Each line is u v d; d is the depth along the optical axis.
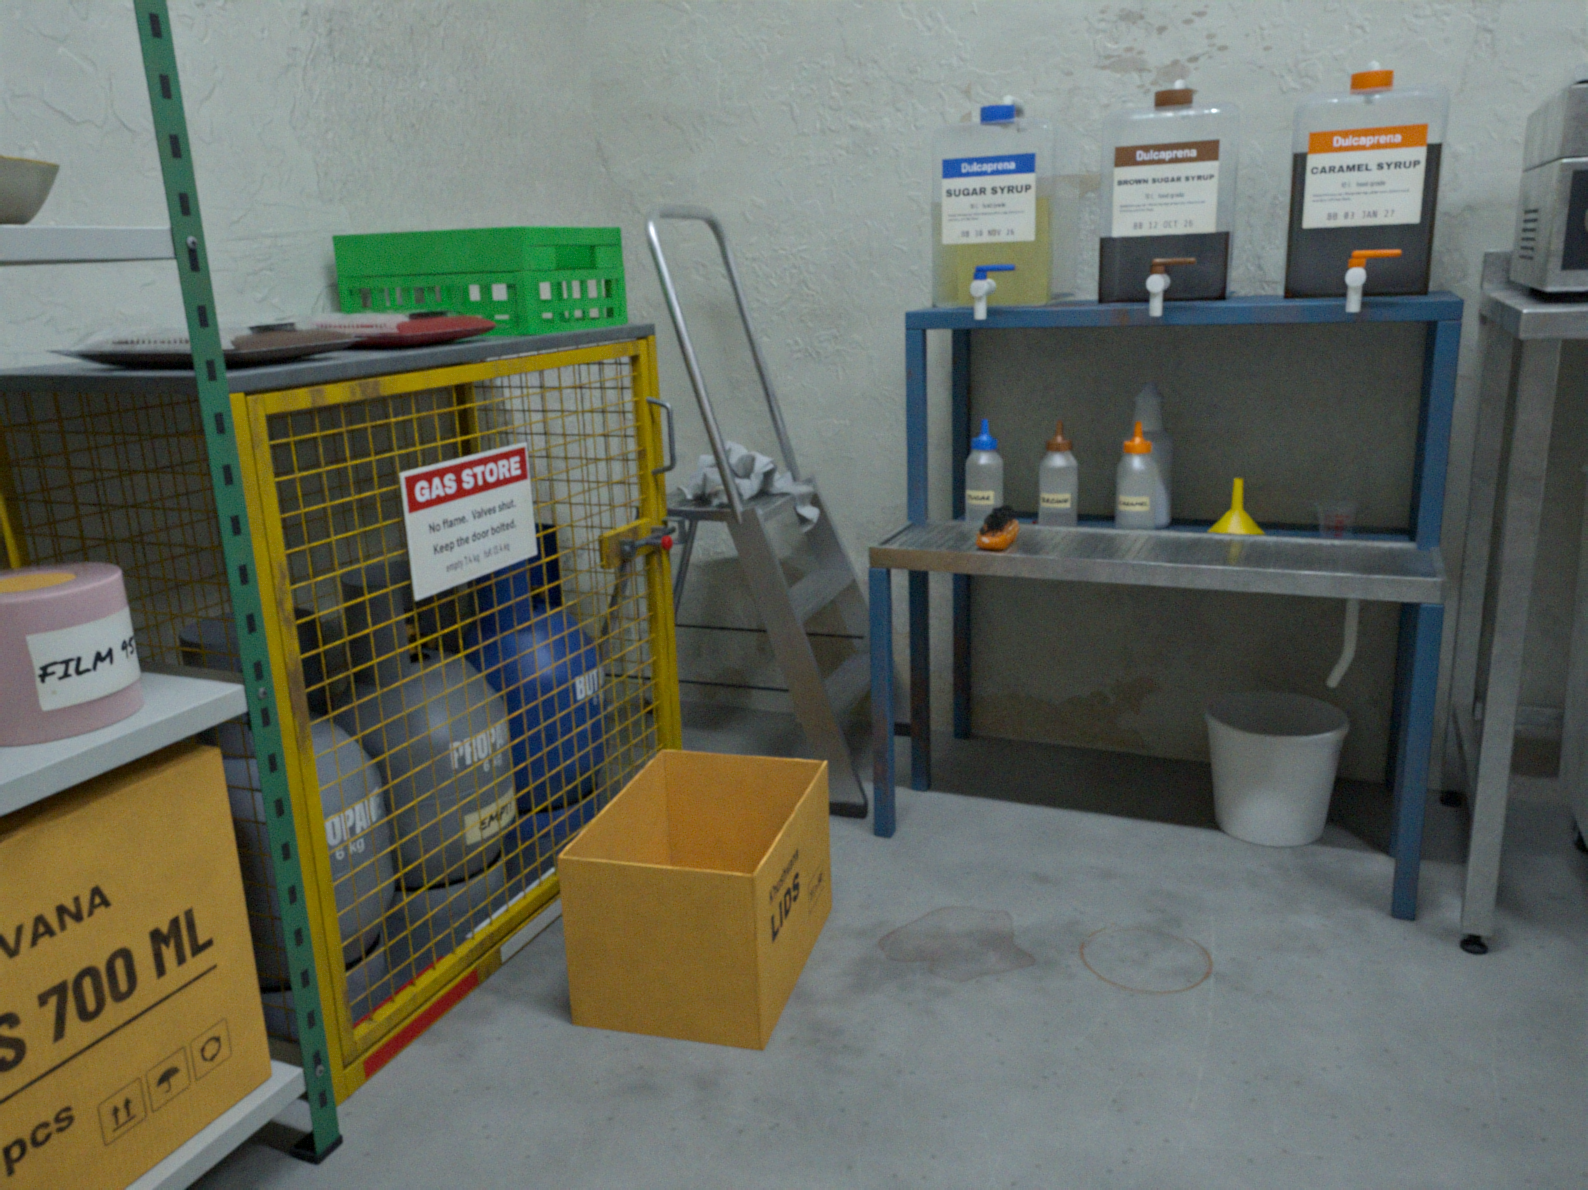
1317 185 1.806
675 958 1.567
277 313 1.845
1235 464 2.230
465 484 1.630
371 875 1.624
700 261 2.543
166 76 1.133
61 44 1.520
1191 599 2.319
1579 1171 1.325
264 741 1.288
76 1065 1.145
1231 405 2.208
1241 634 2.299
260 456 1.324
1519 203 1.863
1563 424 2.018
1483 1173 1.326
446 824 1.798
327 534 1.942
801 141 2.397
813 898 1.787
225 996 1.294
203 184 1.714
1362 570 1.770
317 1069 1.388
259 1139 1.448
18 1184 1.105
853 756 2.475
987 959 1.751
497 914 1.853
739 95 2.423
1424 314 1.788
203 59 1.702
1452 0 1.938
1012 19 2.193
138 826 1.185
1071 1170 1.348
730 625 2.729
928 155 2.309
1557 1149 1.357
